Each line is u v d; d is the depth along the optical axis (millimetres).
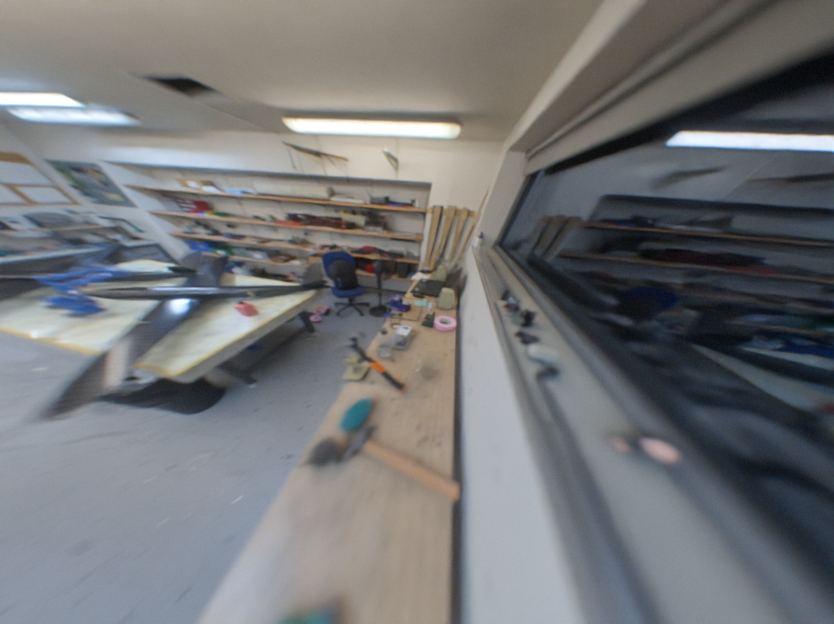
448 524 426
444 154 1596
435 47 626
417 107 1035
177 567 830
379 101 1003
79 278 1455
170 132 1864
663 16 351
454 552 471
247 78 887
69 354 1771
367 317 2662
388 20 544
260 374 1723
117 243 2780
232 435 1285
